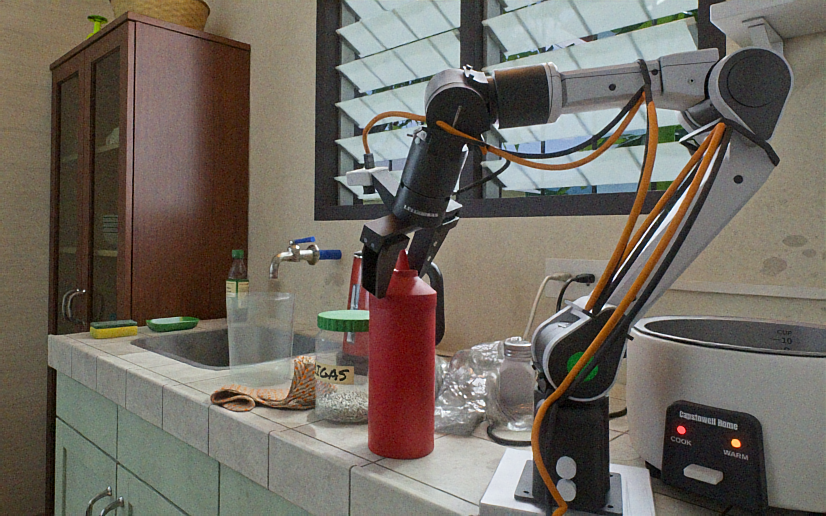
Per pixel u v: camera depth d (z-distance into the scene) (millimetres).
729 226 869
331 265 1532
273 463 704
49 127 2076
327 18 1572
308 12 1620
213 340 1472
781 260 822
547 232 1084
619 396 900
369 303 667
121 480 1093
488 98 540
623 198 984
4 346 1977
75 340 1327
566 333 505
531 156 528
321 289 1560
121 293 1570
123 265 1563
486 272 1181
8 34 1987
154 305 1611
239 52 1802
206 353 1456
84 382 1189
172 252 1648
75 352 1232
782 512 522
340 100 1593
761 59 486
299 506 666
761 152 504
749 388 498
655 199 946
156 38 1616
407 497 546
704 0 898
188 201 1682
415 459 638
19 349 2009
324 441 691
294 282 1648
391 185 638
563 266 1022
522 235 1122
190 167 1687
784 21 752
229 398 820
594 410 498
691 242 510
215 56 1744
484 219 1186
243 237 1811
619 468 585
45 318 2066
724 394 510
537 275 1098
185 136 1676
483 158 1251
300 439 697
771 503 492
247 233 1829
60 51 2102
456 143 545
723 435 499
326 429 734
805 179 804
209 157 1729
